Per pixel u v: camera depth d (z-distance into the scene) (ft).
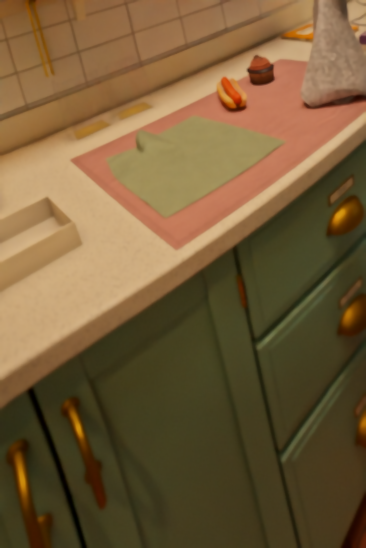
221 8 3.834
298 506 1.886
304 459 1.907
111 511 1.299
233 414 1.657
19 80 2.863
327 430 2.020
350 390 2.144
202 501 1.562
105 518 1.286
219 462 1.614
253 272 1.660
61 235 1.539
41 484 1.161
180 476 1.496
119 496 1.316
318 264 1.913
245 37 3.959
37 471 1.154
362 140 1.997
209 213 1.612
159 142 2.296
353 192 2.058
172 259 1.394
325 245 1.938
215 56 3.759
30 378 1.089
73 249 1.567
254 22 4.024
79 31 3.095
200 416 1.550
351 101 2.269
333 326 2.022
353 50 2.215
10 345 1.139
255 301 1.676
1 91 2.789
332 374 2.045
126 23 3.306
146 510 1.407
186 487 1.514
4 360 1.090
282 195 1.662
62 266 1.477
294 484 1.869
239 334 1.630
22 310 1.278
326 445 2.015
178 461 1.489
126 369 1.352
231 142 2.175
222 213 1.591
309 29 3.981
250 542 1.724
